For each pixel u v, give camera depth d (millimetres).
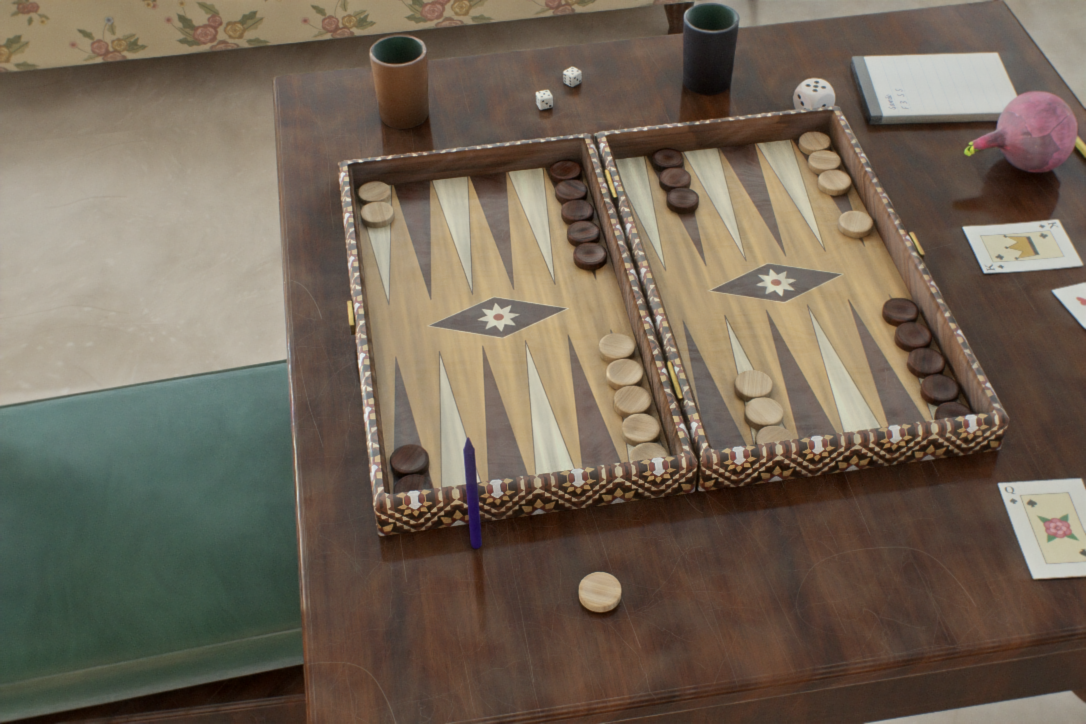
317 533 1057
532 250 1269
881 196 1270
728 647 979
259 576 1384
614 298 1222
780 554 1035
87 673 1326
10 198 2553
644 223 1293
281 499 1450
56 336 2295
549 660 975
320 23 2657
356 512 1070
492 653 979
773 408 1117
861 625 990
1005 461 1094
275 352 2260
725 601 1007
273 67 2839
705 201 1314
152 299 2355
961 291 1233
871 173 1294
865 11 2947
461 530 1056
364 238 1285
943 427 1074
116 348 2273
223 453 1491
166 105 2751
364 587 1021
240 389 1566
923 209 1313
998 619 992
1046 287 1234
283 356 2253
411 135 1409
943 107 1410
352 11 2651
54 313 2334
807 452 1066
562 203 1315
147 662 1333
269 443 1504
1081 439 1109
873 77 1449
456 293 1230
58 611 1359
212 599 1366
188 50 2655
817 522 1055
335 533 1056
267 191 2554
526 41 2889
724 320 1200
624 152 1358
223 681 1376
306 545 1049
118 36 2609
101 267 2414
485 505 1048
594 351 1176
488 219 1301
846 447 1070
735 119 1357
